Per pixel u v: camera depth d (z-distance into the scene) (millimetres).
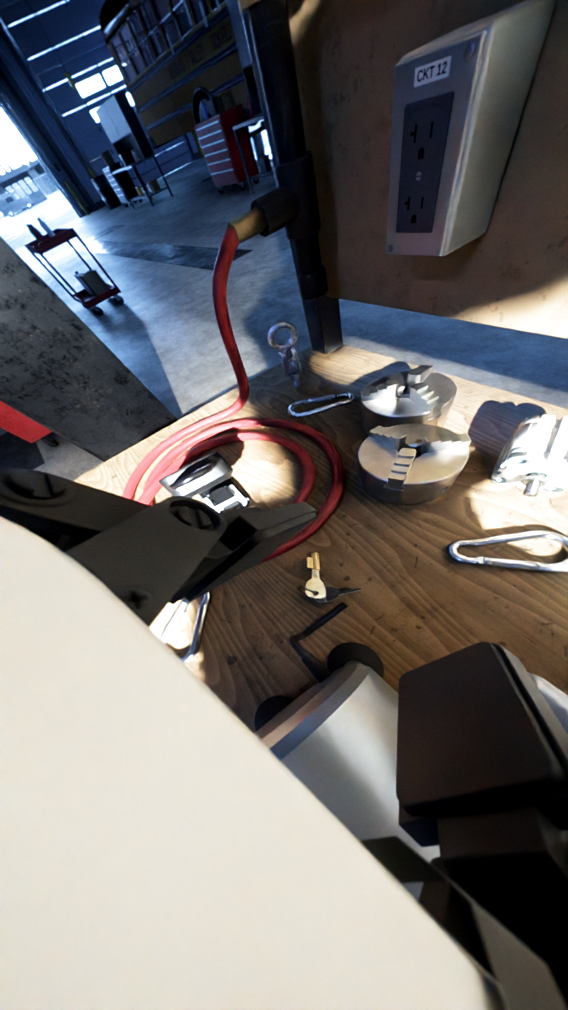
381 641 248
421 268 294
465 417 352
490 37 145
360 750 123
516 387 1372
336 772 117
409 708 69
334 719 131
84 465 1991
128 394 1489
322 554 305
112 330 3367
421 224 223
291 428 411
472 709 58
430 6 175
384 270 323
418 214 219
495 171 199
